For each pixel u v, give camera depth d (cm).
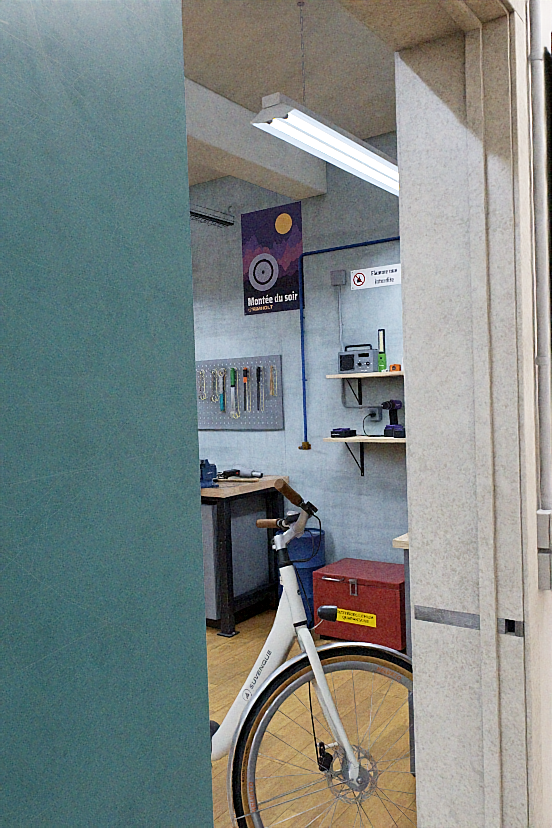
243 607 450.2
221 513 421.1
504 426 121.1
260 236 475.7
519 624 121.3
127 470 34.8
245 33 298.4
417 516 131.3
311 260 453.7
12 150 28.4
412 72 127.7
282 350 470.2
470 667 126.8
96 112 33.2
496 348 121.3
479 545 123.5
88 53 32.7
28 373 28.9
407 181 129.3
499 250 120.2
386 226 422.1
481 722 126.1
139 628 35.5
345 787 256.6
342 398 442.7
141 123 36.4
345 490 447.3
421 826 133.9
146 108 36.8
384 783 258.3
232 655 391.1
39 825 29.0
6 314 27.9
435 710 131.1
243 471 467.3
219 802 249.9
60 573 30.4
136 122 36.0
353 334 438.6
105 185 33.7
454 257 124.8
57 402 30.4
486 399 121.5
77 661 31.3
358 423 439.6
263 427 480.2
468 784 128.0
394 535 428.9
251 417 485.8
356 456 441.5
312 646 207.4
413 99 127.8
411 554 133.0
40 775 29.1
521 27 120.2
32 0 29.5
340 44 310.8
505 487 121.6
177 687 38.5
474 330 122.2
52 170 30.4
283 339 469.3
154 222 37.3
